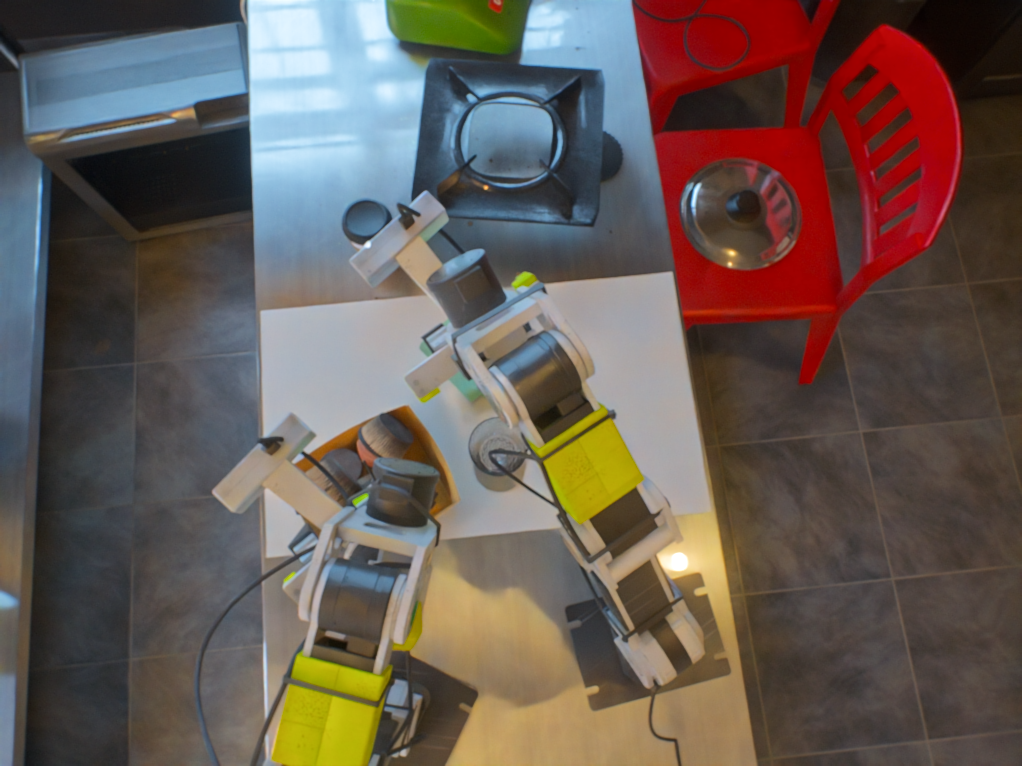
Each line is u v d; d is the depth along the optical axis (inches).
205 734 23.49
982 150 80.47
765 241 58.88
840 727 66.87
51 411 73.54
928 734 66.74
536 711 37.67
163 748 66.36
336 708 22.24
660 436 40.87
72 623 68.85
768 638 68.64
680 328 42.34
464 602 38.91
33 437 65.67
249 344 75.19
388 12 44.56
